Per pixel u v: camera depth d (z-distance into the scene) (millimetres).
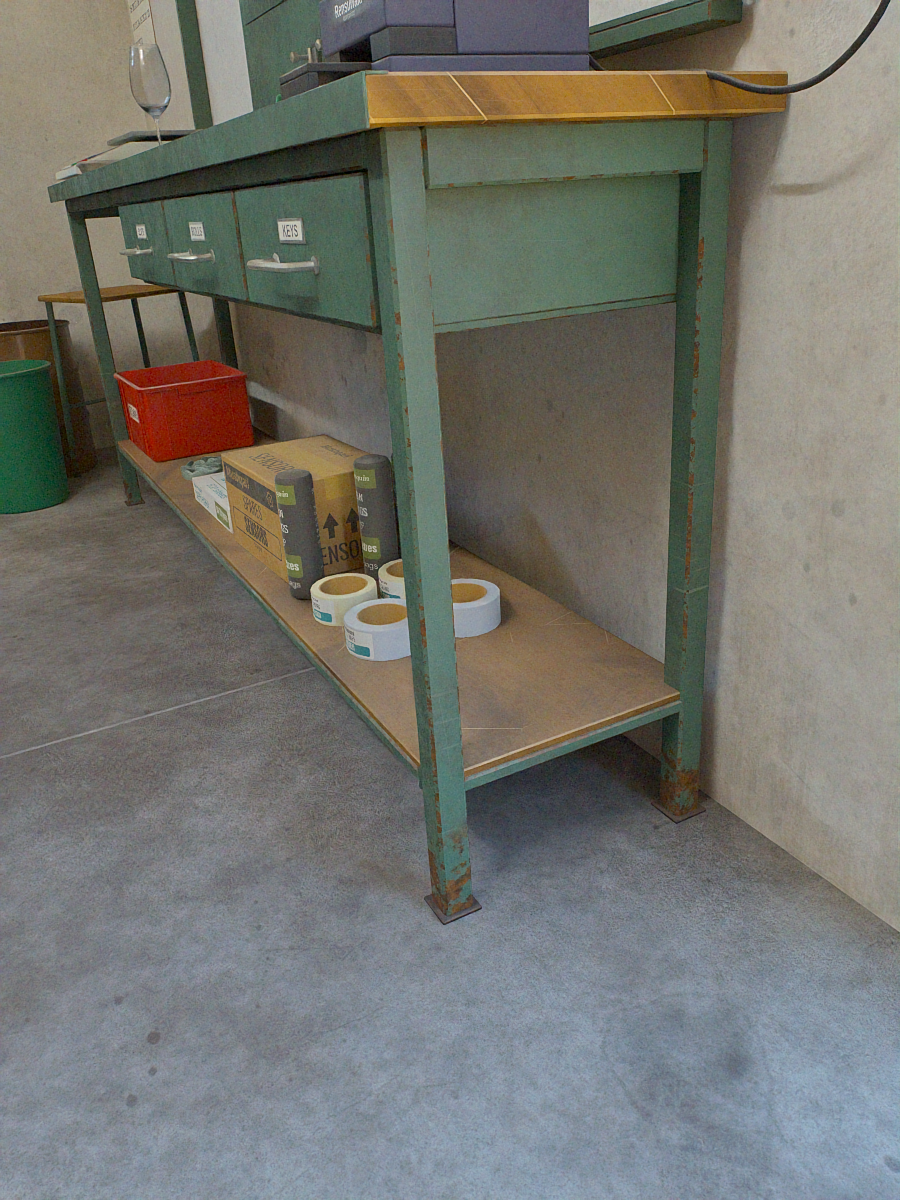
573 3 908
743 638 1174
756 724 1191
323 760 1461
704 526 1113
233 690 1695
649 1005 986
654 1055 929
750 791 1233
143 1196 828
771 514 1081
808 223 941
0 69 3041
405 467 905
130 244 1830
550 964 1047
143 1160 859
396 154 794
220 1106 906
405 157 799
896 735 997
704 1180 810
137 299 3463
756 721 1190
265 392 2781
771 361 1026
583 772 1388
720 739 1263
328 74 894
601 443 1343
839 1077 894
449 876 1100
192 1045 975
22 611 2104
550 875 1183
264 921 1139
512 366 1508
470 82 764
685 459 1079
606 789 1345
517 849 1234
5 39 3022
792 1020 958
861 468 955
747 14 946
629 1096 889
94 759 1506
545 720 1150
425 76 745
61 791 1427
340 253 911
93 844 1300
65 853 1286
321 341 2258
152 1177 844
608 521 1374
